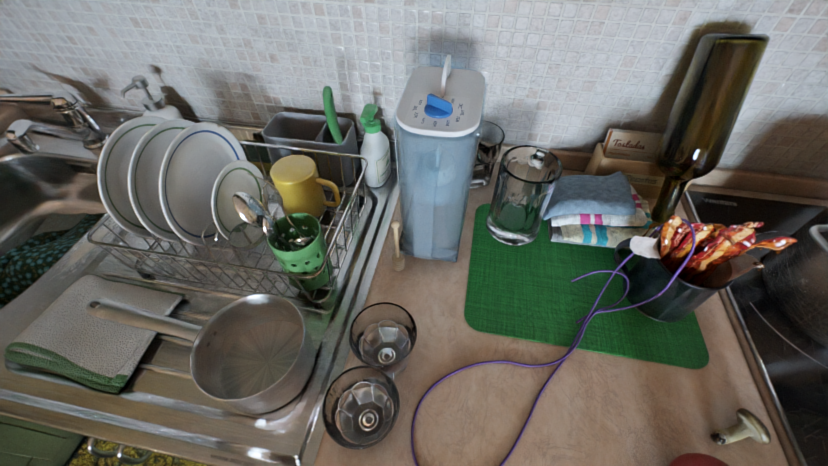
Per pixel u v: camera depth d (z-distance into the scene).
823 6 0.466
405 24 0.580
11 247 0.841
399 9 0.564
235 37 0.651
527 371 0.463
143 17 0.655
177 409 0.468
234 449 0.434
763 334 0.490
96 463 1.150
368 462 0.399
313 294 0.561
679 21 0.508
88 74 0.778
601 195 0.577
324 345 0.525
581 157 0.695
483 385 0.452
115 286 0.579
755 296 0.528
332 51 0.637
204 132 0.552
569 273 0.559
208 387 0.435
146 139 0.502
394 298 0.532
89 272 0.611
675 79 0.567
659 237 0.480
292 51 0.650
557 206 0.582
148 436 0.441
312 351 0.496
